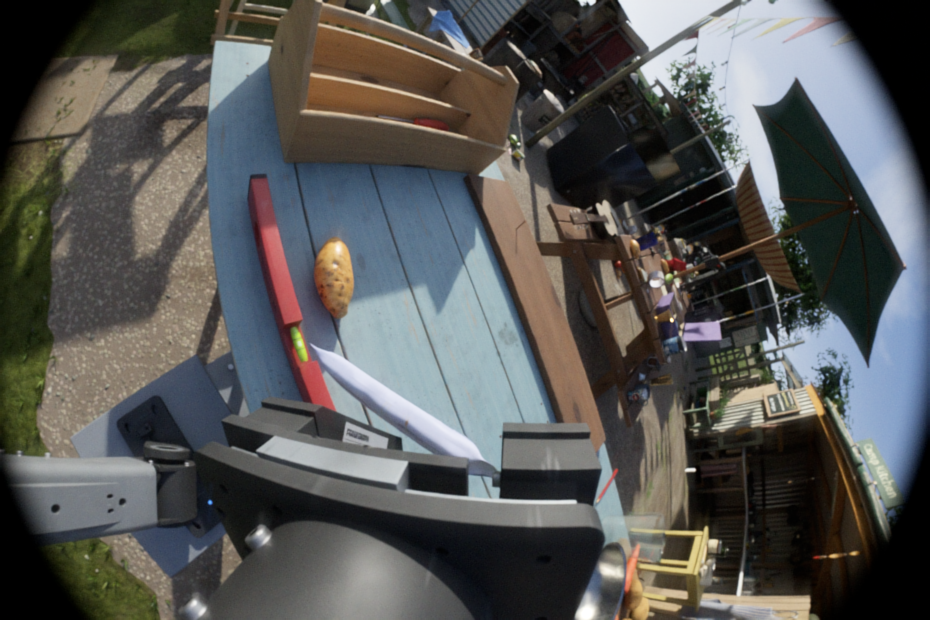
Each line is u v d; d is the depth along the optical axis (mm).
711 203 6675
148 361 661
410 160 532
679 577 2748
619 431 2344
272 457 62
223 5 717
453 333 502
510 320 606
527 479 66
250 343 304
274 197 366
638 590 547
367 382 182
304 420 87
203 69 936
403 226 501
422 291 487
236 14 902
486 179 676
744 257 6319
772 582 2104
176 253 790
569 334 701
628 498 2190
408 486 64
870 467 1116
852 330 1028
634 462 2412
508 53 2848
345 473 59
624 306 3212
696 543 1566
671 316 1400
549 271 2281
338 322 383
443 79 647
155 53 755
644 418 2799
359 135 407
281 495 54
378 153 472
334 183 436
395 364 419
